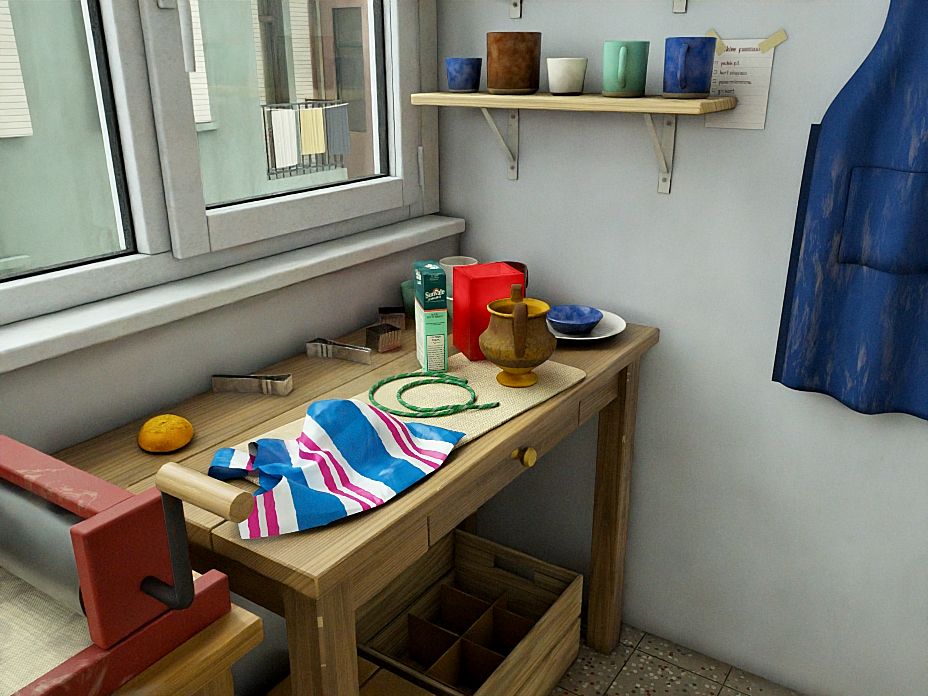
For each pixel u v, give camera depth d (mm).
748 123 1438
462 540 1894
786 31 1365
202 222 1294
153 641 773
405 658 1798
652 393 1703
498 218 1789
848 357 1414
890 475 1482
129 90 1171
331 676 941
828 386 1459
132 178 1217
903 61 1246
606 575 1754
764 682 1743
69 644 764
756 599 1709
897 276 1315
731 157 1474
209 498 634
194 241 1288
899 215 1283
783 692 1717
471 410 1223
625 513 1723
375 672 1470
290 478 982
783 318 1457
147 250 1250
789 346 1459
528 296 1804
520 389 1300
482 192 1792
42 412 1096
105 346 1156
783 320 1458
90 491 760
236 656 822
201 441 1139
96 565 704
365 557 908
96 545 700
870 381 1386
